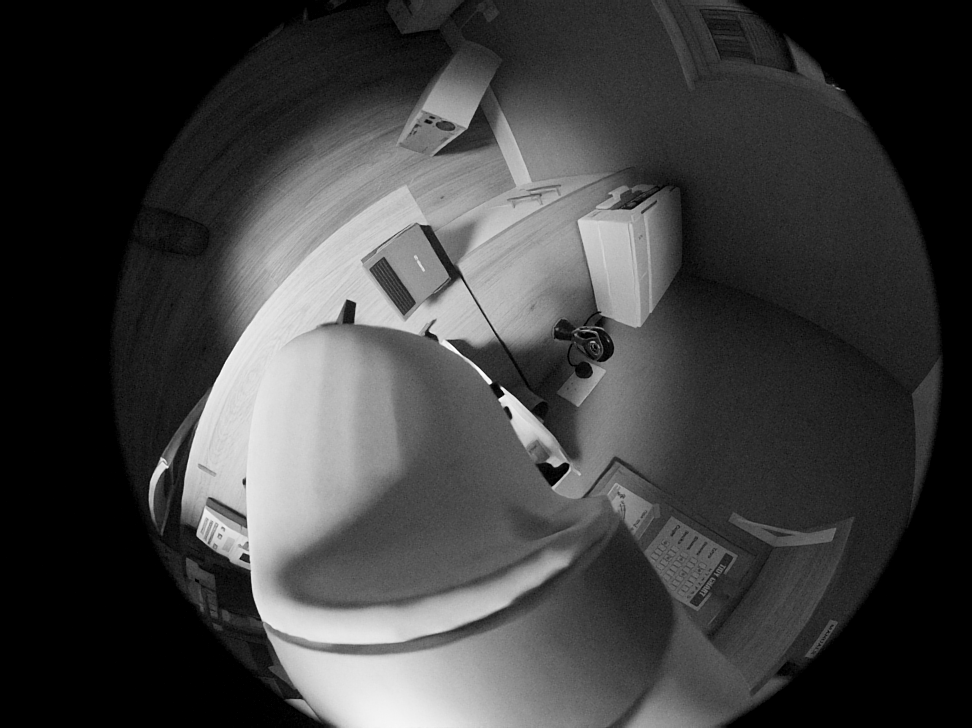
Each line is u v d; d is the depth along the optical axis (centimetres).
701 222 64.3
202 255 23.9
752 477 35.2
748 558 23.3
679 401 56.2
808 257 35.6
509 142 89.9
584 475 54.0
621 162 68.3
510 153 96.0
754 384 48.2
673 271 73.7
